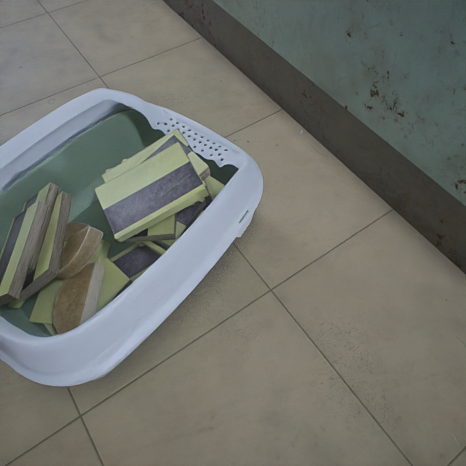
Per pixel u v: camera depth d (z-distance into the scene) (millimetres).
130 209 640
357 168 927
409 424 661
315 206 895
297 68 930
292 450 639
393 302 775
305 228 864
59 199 693
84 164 855
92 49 1196
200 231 606
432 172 751
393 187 859
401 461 632
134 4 1330
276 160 967
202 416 664
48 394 680
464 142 664
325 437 649
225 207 645
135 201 644
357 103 825
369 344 731
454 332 744
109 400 676
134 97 816
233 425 657
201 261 652
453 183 723
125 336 580
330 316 759
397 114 752
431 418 666
